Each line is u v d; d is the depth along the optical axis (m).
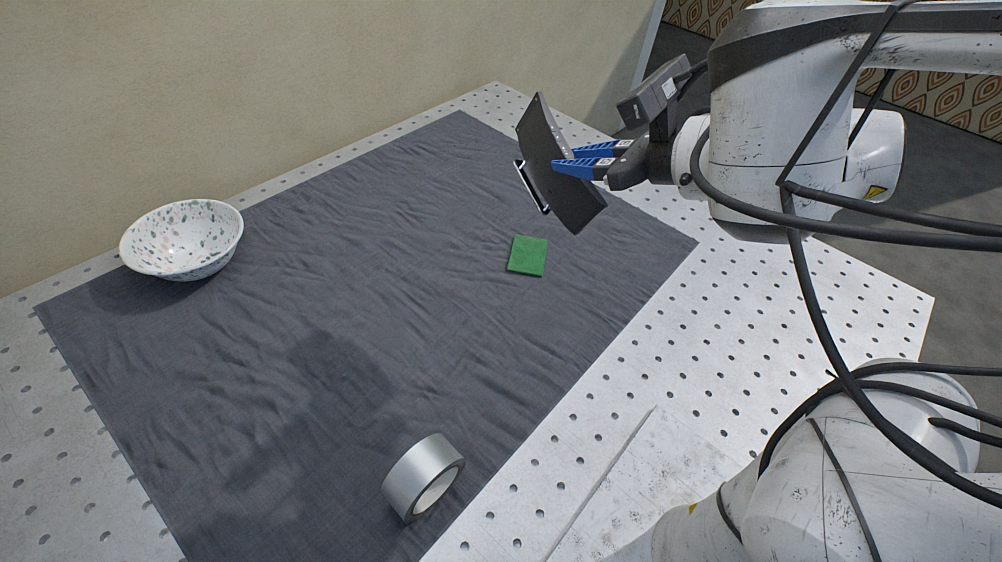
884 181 0.373
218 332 0.815
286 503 0.643
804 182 0.336
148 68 0.850
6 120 0.745
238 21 0.920
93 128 0.836
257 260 0.932
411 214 1.063
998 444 0.342
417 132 1.292
